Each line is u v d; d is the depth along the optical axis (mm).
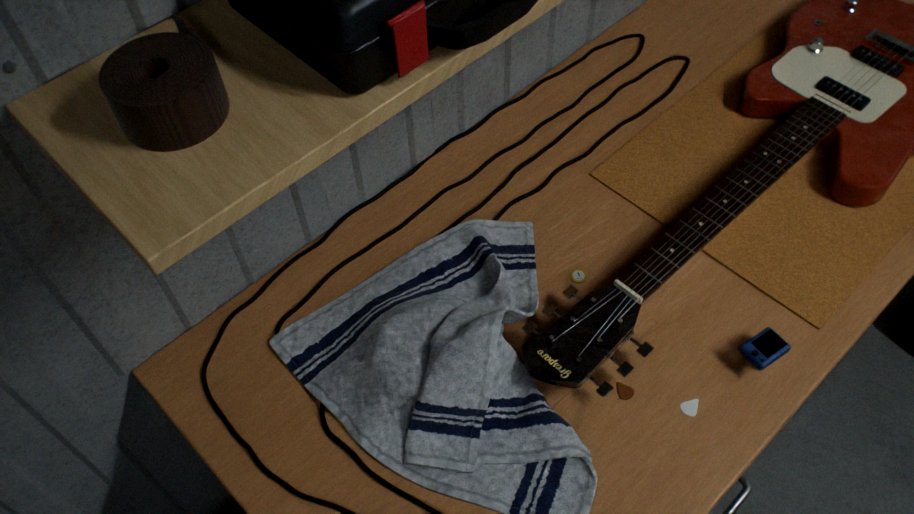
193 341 1027
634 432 934
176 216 603
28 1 642
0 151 701
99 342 931
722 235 1093
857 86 1190
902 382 1940
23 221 760
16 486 975
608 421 943
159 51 640
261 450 937
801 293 1034
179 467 1224
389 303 1019
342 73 648
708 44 1332
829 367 975
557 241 1102
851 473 1812
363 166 1095
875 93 1180
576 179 1167
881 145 1122
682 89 1271
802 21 1285
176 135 631
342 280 1076
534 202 1144
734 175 1086
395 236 1117
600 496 891
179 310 1002
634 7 1381
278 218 1039
